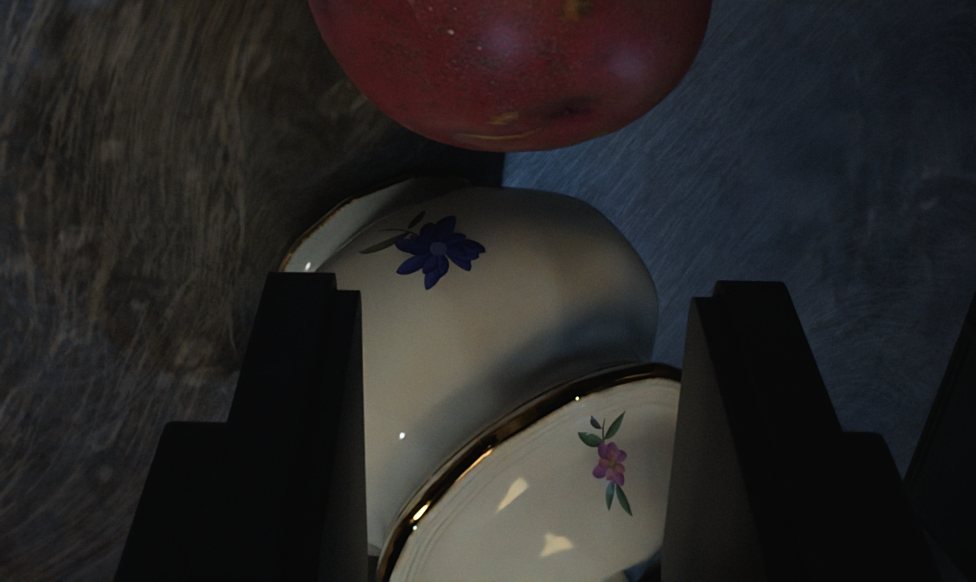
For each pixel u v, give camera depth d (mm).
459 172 356
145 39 274
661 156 399
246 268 338
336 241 339
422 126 257
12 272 297
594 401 294
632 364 301
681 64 253
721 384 99
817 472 88
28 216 289
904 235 524
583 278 313
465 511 294
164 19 273
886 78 436
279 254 341
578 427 295
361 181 339
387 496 308
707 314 108
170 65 282
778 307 107
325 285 108
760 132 418
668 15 241
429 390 300
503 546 297
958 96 471
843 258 508
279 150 316
